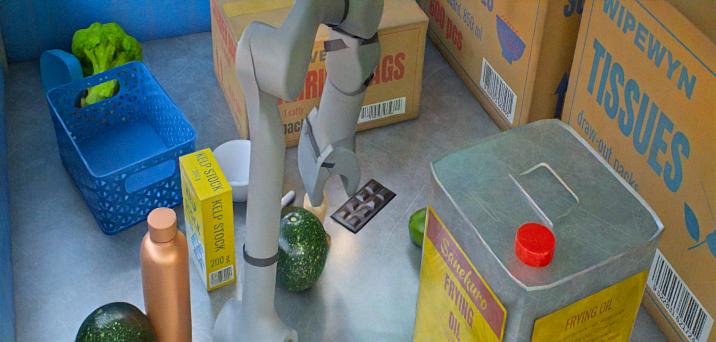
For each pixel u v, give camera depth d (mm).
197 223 1312
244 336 1100
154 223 1130
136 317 1162
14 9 1745
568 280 940
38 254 1396
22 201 1488
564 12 1523
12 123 1648
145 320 1176
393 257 1443
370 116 1691
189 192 1316
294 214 1324
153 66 1825
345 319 1334
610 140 1416
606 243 986
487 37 1717
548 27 1526
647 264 1021
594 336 1037
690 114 1212
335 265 1420
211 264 1334
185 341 1235
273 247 1057
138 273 1379
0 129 1503
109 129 1640
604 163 1096
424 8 1977
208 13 1924
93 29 1674
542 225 973
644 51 1297
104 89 1639
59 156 1584
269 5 1623
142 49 1872
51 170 1553
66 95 1555
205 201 1265
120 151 1596
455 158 1086
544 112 1635
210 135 1660
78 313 1310
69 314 1307
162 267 1141
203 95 1757
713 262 1208
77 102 1674
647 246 996
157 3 1862
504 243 975
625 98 1359
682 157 1241
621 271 993
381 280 1401
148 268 1146
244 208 1510
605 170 1087
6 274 1262
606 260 961
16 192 1504
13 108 1684
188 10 1900
